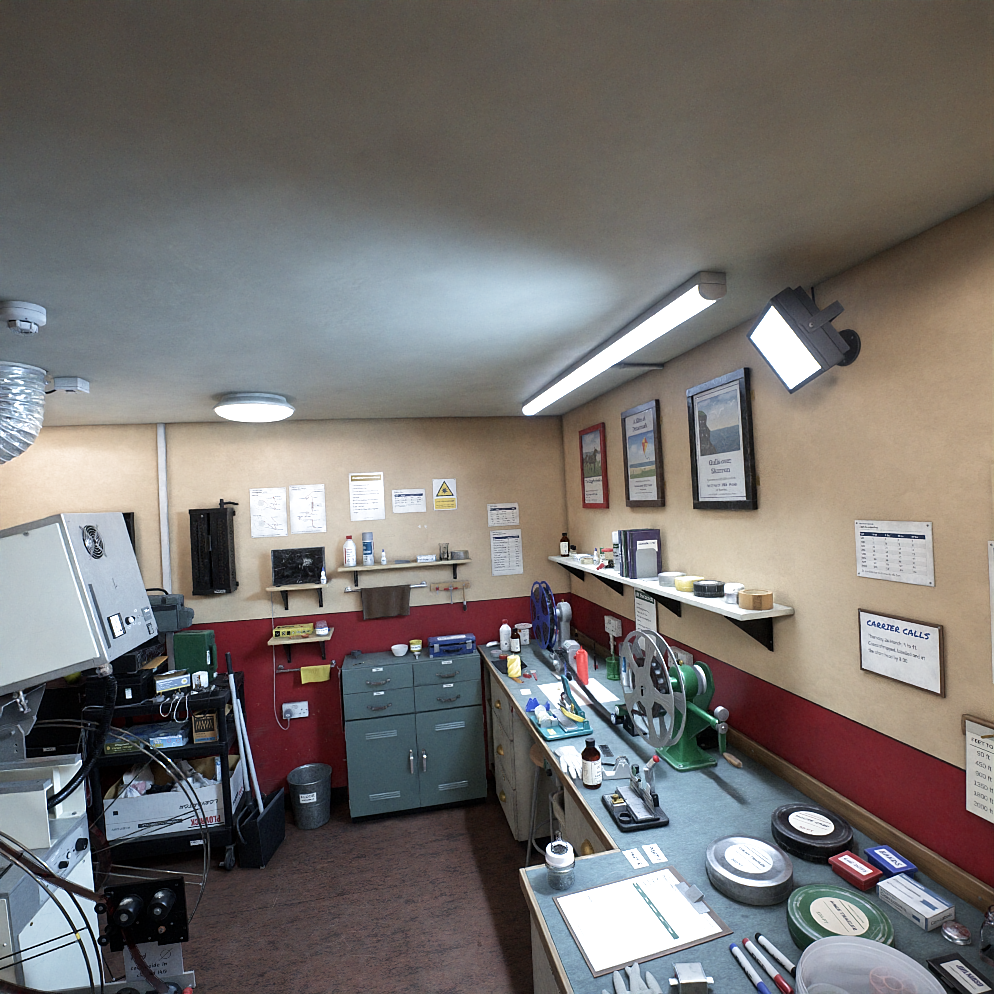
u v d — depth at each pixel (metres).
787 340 1.280
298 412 3.006
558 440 3.606
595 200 0.990
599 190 0.957
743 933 1.060
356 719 3.012
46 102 0.658
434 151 0.826
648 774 1.526
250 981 1.959
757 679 1.775
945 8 0.578
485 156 0.845
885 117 0.772
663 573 2.139
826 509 1.463
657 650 1.699
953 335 1.096
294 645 3.219
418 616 3.380
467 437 3.476
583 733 2.045
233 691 2.776
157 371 1.988
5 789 1.530
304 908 2.351
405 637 3.360
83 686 2.742
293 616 3.222
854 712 1.389
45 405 2.429
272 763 3.172
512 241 1.138
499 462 3.516
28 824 1.540
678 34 0.621
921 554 1.190
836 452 1.421
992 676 1.045
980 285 1.035
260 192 0.905
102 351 1.705
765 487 1.703
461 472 3.462
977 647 1.074
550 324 1.705
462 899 2.380
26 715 1.734
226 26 0.576
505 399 2.945
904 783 1.245
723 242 1.180
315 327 1.615
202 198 0.909
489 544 3.488
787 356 1.340
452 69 0.663
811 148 0.848
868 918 1.011
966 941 0.971
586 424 3.185
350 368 2.118
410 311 1.527
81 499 2.991
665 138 0.817
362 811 2.988
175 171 0.828
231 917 2.299
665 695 1.659
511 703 2.506
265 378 2.198
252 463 3.196
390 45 0.620
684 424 2.151
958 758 1.115
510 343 1.893
